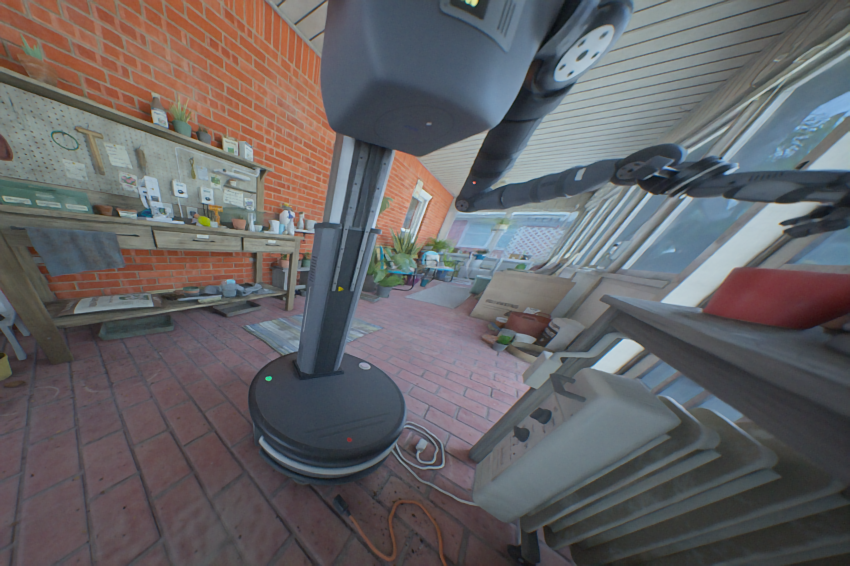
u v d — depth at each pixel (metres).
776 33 1.255
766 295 0.290
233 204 1.730
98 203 1.203
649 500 0.355
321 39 1.582
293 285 1.921
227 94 1.425
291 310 2.058
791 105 1.127
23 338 1.175
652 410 0.321
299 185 2.132
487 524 0.565
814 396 0.138
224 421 0.791
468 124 0.326
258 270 2.185
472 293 3.890
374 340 1.591
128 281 1.498
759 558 0.296
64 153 1.056
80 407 0.790
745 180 0.290
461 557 0.500
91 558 0.443
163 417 0.783
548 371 0.530
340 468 0.530
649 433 0.325
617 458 0.357
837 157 0.719
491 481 0.513
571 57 0.321
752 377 0.196
